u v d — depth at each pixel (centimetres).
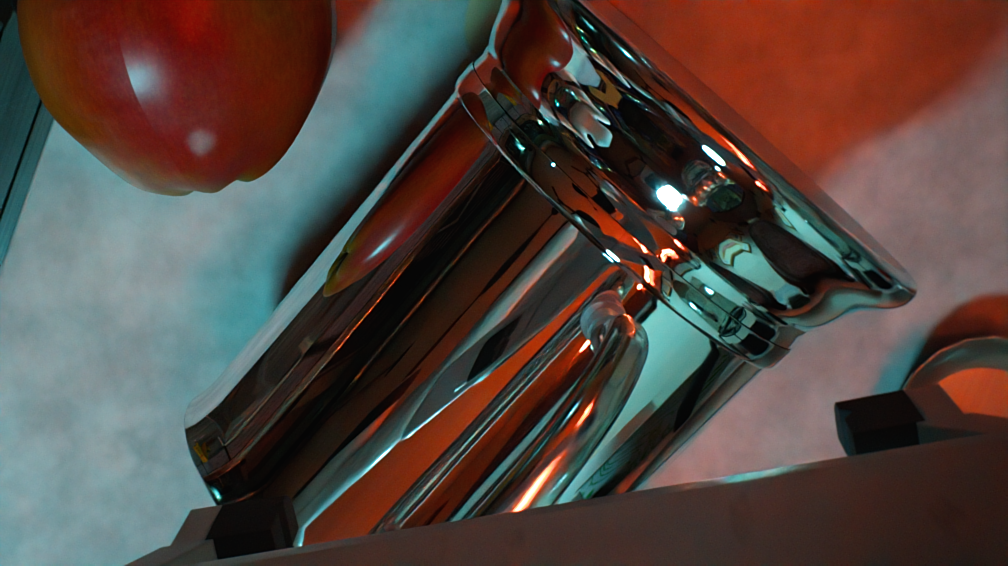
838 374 42.3
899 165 41.6
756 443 42.6
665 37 41.1
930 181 41.6
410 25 41.1
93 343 42.2
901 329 42.2
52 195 41.7
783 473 19.0
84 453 42.6
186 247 41.9
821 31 41.1
